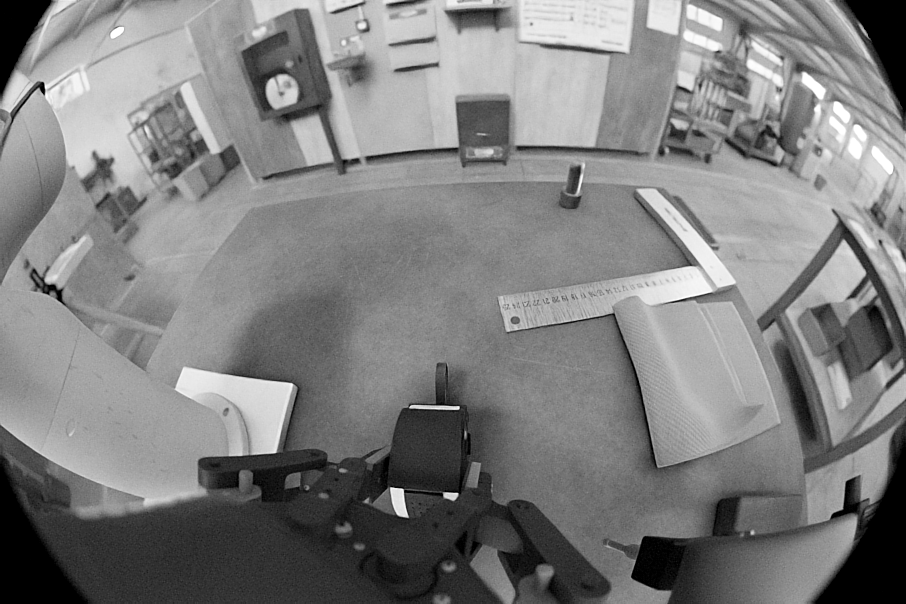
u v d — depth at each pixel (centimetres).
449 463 11.5
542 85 181.5
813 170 194.6
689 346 19.6
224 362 23.8
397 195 41.0
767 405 13.9
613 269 27.2
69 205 95.5
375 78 184.9
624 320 21.6
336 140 227.6
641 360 18.6
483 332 24.0
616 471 15.0
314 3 133.1
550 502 14.5
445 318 25.4
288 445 18.3
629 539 11.6
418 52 168.5
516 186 39.6
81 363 6.0
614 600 8.8
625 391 18.8
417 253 31.7
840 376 40.7
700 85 164.3
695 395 16.4
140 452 8.2
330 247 34.4
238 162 347.4
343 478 7.9
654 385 16.9
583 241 30.5
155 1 220.3
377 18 147.7
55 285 32.5
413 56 171.0
